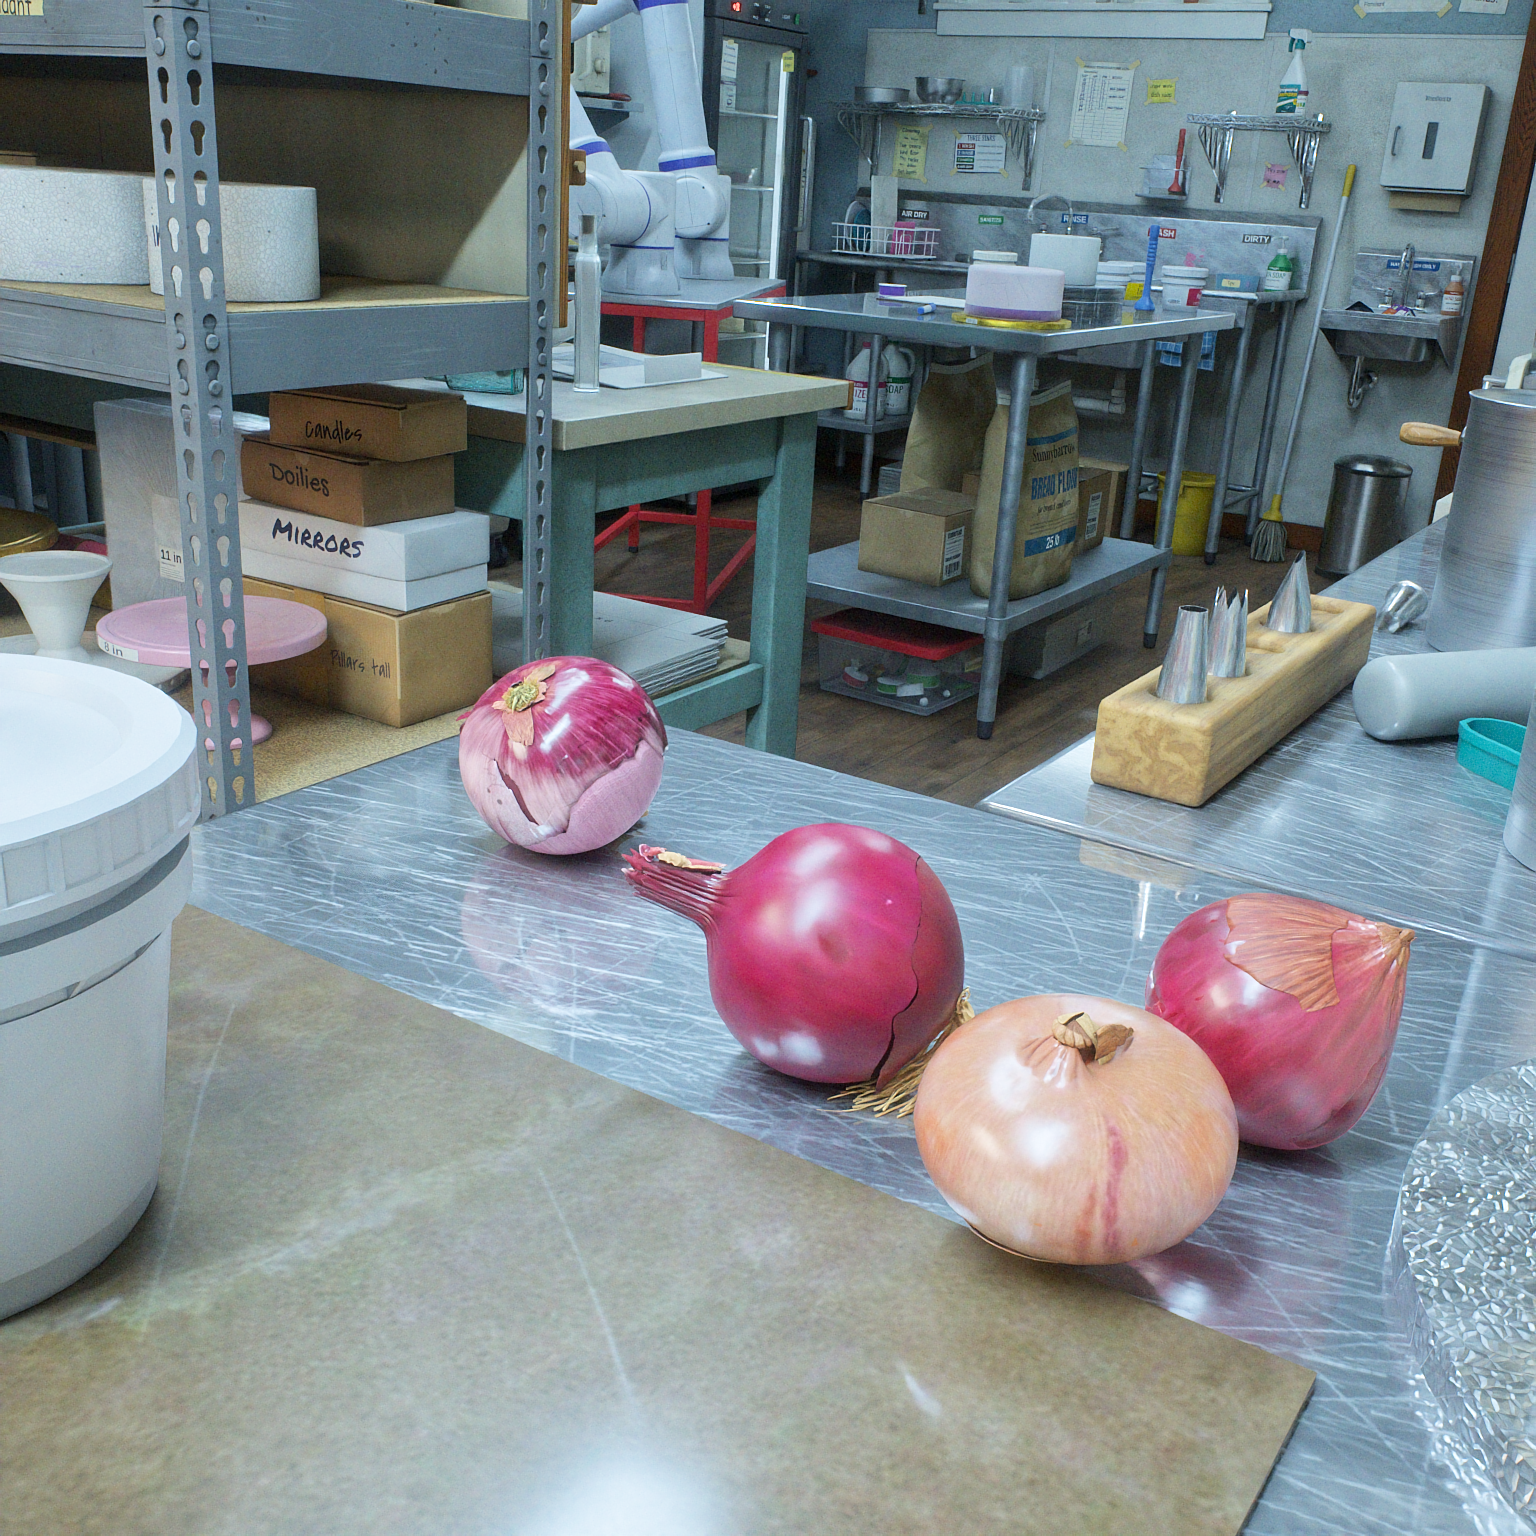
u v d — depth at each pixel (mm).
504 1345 355
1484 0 5126
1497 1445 337
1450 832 694
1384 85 5344
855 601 3742
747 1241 394
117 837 326
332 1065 458
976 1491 323
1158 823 683
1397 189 5314
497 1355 352
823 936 435
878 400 6196
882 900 440
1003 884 614
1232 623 751
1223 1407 350
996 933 574
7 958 313
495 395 1958
